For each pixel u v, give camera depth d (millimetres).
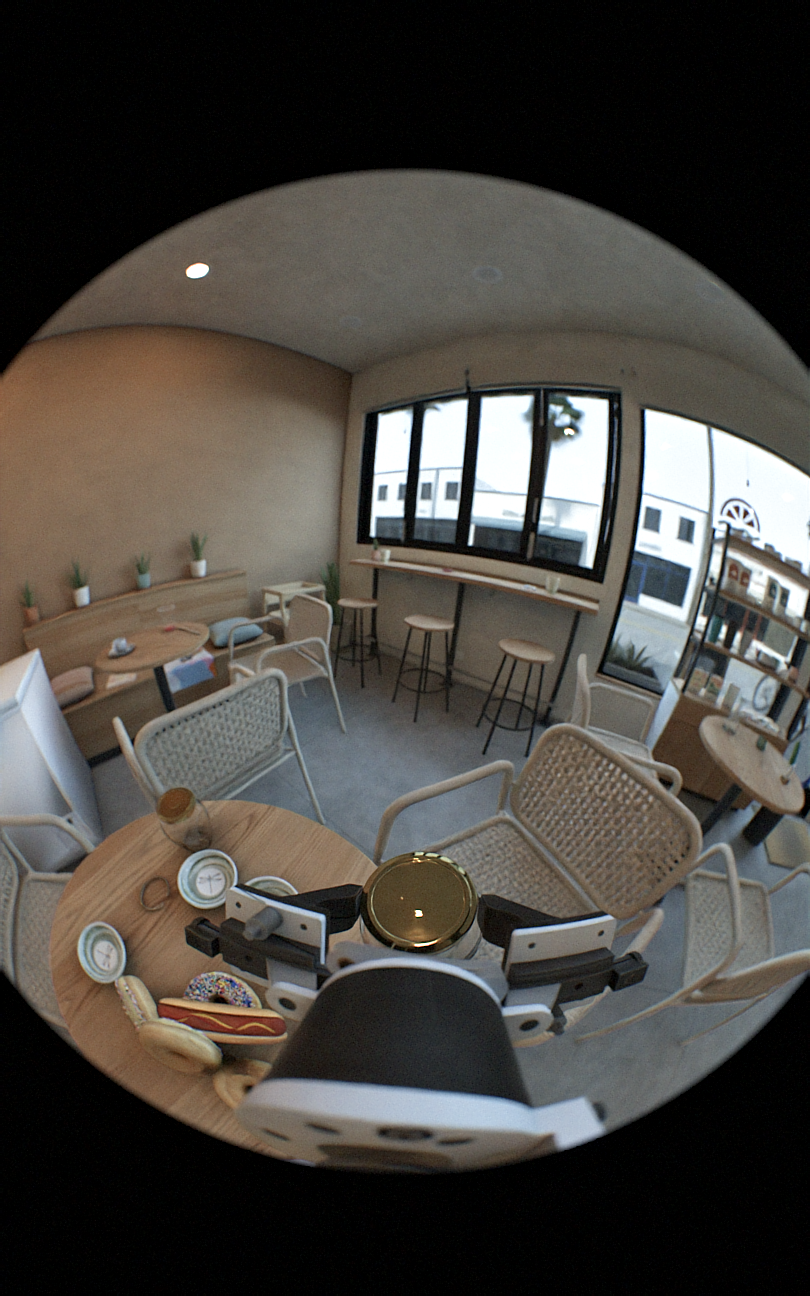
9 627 659
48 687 725
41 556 765
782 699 882
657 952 516
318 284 676
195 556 1696
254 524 2072
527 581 1889
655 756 1374
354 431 2296
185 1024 82
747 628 903
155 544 1476
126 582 1388
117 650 885
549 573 1804
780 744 752
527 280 537
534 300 710
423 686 2433
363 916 122
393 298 894
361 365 1861
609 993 441
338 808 1272
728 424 576
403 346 1533
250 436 1674
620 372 872
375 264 541
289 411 1802
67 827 317
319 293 773
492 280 611
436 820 1256
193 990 132
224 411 1395
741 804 968
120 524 1198
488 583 1762
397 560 2496
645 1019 271
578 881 540
